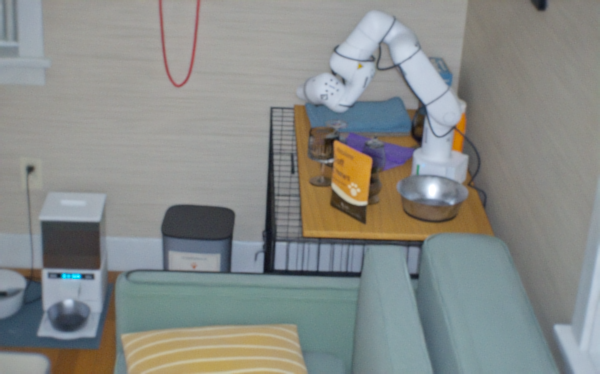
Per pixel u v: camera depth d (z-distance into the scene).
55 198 3.664
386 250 2.616
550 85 2.606
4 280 3.725
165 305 2.749
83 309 3.668
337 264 3.995
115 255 3.953
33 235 3.913
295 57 3.678
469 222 3.002
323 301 2.762
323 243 3.974
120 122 3.756
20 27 3.590
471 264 2.508
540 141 2.676
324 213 3.004
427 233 2.933
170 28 3.623
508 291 2.411
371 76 3.067
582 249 2.321
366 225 2.955
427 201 3.094
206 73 3.692
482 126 3.327
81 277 3.641
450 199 3.088
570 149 2.430
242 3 3.595
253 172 3.849
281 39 3.650
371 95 3.742
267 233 3.417
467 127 3.548
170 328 2.777
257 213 3.916
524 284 2.778
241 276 2.804
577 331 2.279
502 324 2.290
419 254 3.987
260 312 2.765
